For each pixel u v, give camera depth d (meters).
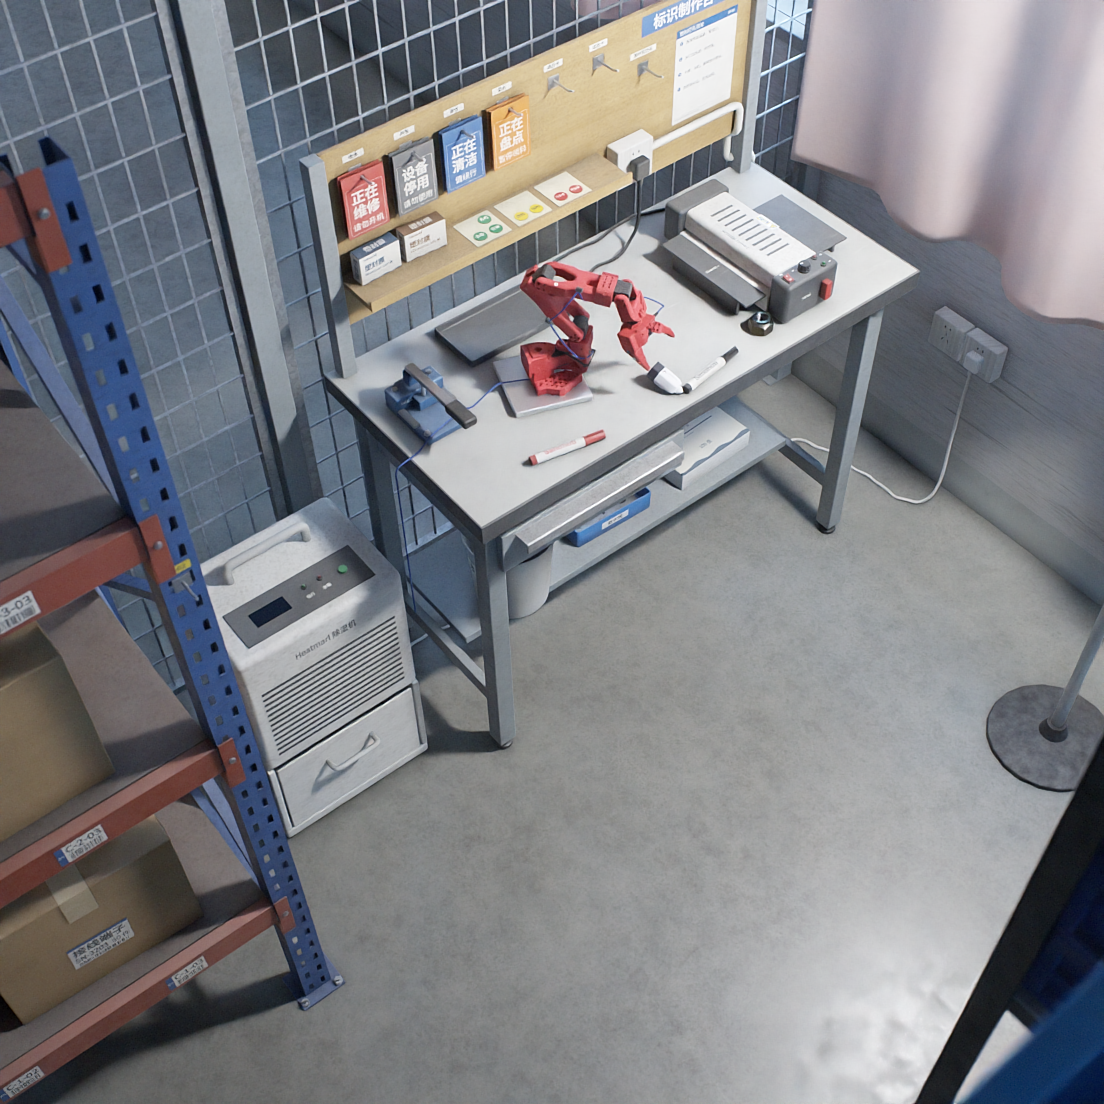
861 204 3.229
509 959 2.757
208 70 2.136
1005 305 3.030
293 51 2.236
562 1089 2.596
